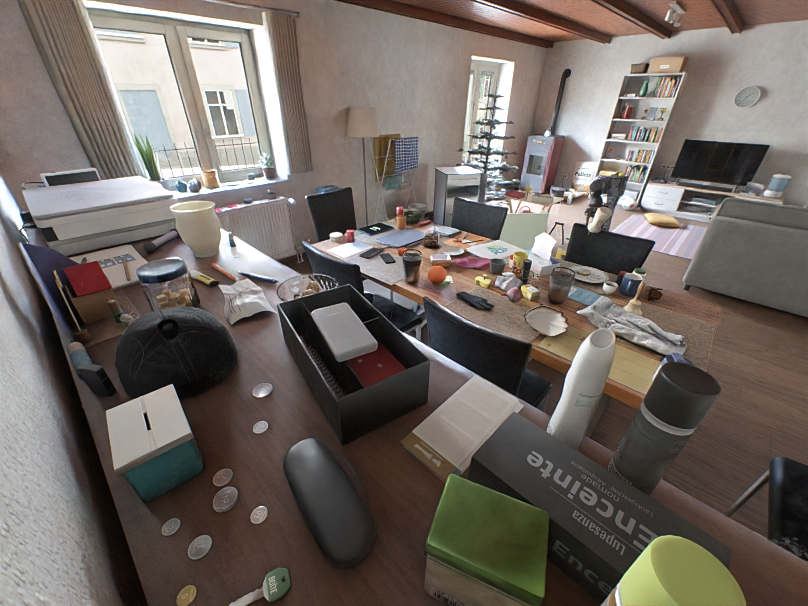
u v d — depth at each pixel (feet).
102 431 1.623
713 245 10.125
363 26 11.530
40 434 1.228
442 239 7.903
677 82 16.453
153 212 3.651
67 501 1.143
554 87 20.822
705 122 16.946
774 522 3.665
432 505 1.343
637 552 1.020
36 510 0.901
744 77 15.557
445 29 14.152
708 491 5.417
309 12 10.156
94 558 1.111
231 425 1.658
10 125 6.891
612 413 6.740
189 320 1.901
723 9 11.268
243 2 8.919
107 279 2.369
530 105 21.278
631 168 19.055
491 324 4.968
